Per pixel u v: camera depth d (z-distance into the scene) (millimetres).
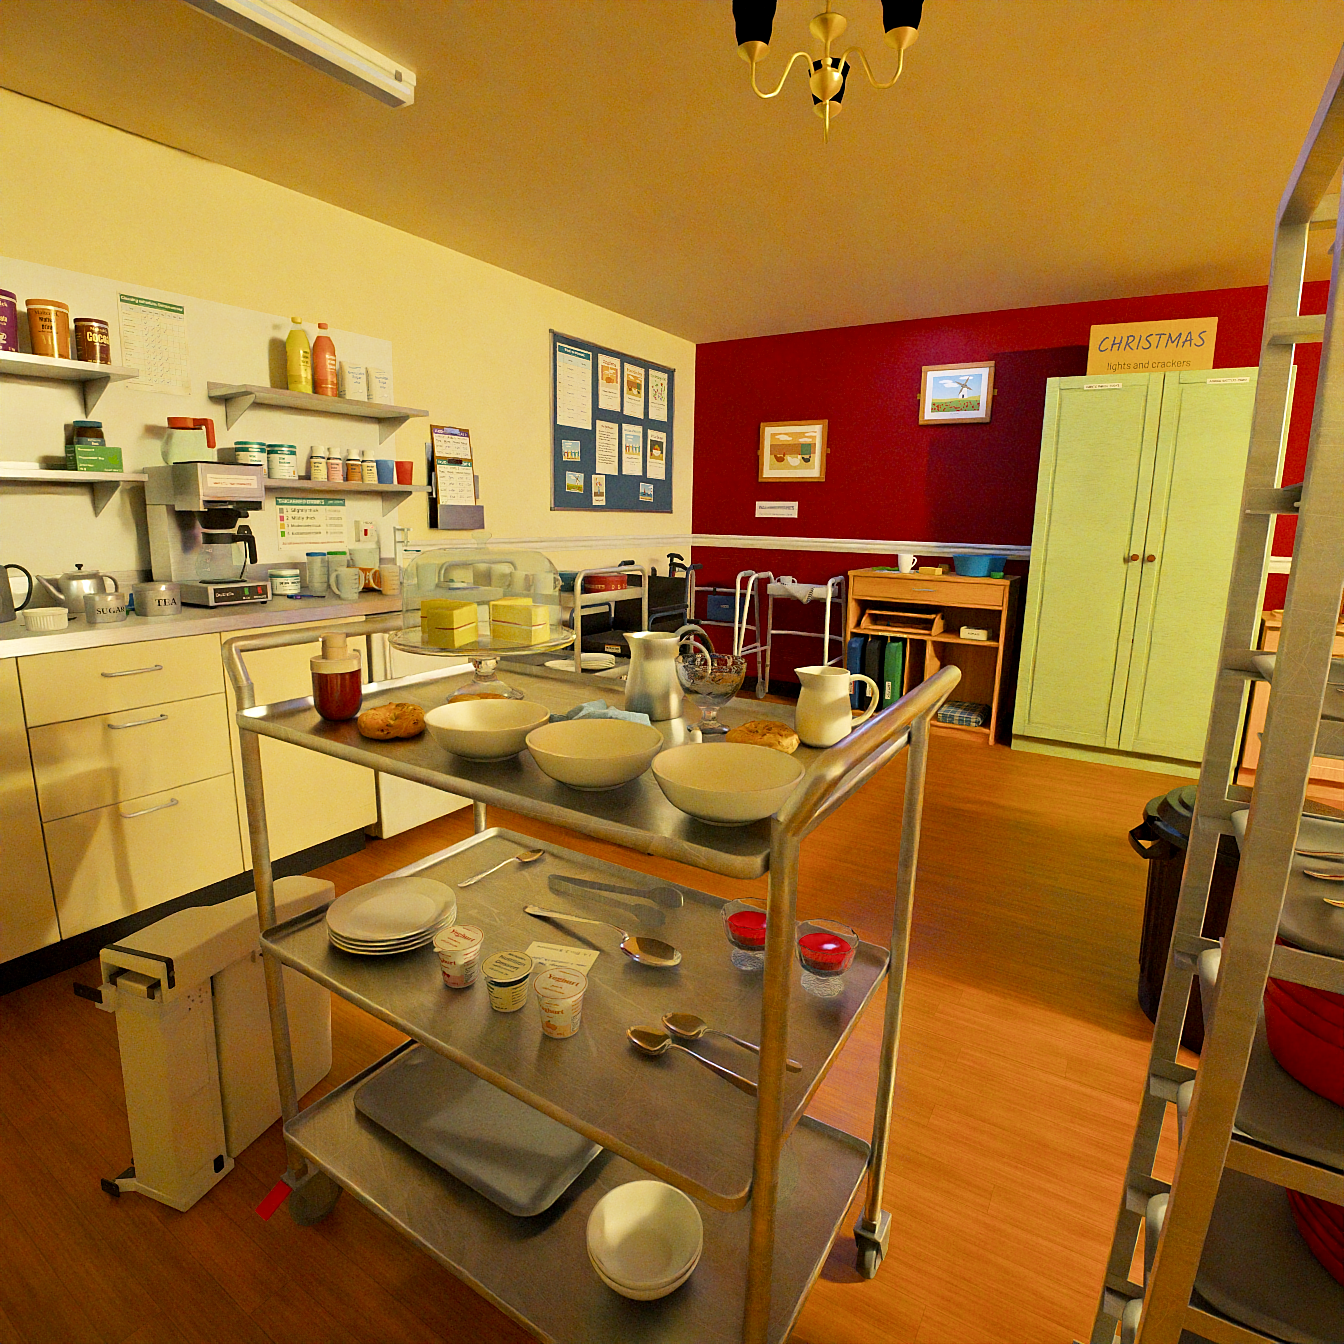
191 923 1300
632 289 3893
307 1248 1194
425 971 1043
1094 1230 1244
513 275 3648
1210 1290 569
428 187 2668
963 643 4464
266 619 2174
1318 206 656
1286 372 690
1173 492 3396
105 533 2318
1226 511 3297
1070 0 1598
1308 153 539
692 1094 827
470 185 2652
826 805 737
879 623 4602
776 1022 640
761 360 4885
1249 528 725
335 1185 1257
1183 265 3254
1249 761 3402
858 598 4363
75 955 1926
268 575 2777
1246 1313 549
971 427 4268
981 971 2008
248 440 2666
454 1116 1207
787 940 625
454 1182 1087
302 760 2351
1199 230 2853
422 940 1078
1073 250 3143
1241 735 3390
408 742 963
